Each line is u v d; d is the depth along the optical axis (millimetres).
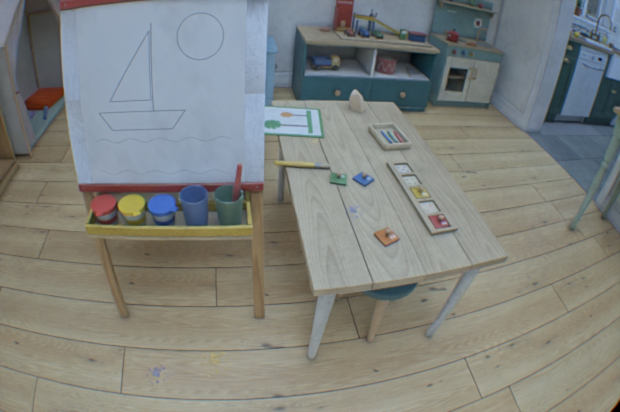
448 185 1117
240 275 1354
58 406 717
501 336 1116
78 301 1107
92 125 839
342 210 985
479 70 2771
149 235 875
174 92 853
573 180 2102
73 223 1448
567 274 1364
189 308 1191
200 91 865
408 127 1436
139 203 884
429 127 2564
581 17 3154
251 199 1006
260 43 849
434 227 926
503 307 1239
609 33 3127
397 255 853
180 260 1380
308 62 2713
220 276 1338
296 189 1048
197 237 902
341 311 1245
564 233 1625
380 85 2603
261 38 845
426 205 1016
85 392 802
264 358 1054
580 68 2625
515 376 948
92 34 757
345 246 871
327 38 2413
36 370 799
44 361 843
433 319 1213
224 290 1283
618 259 1407
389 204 1020
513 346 1067
